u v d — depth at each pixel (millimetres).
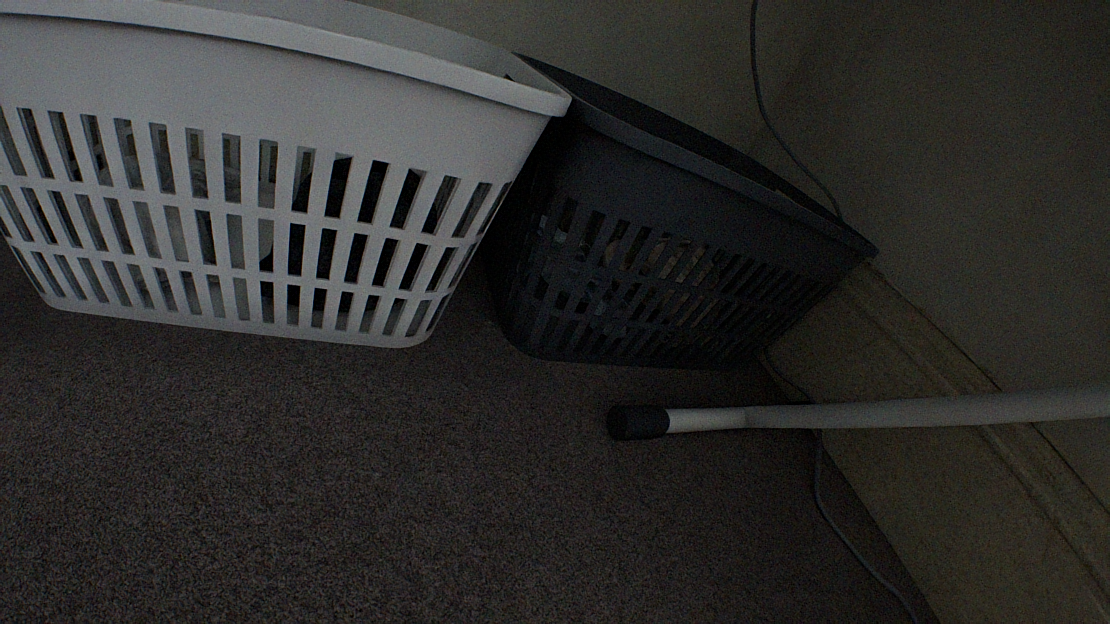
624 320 417
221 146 199
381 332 349
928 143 428
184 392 246
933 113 419
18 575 115
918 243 442
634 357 480
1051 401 194
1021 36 306
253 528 206
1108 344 242
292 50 176
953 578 327
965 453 349
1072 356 274
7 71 117
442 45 445
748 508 376
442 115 226
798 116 619
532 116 246
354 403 307
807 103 602
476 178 264
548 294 375
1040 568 251
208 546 185
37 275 205
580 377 439
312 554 211
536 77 319
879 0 473
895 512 407
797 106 620
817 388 537
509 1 464
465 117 231
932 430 388
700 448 421
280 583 190
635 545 303
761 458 445
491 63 453
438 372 368
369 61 187
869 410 325
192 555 177
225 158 460
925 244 433
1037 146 307
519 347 432
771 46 586
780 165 651
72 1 111
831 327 529
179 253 281
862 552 377
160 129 373
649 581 282
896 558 386
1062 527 243
